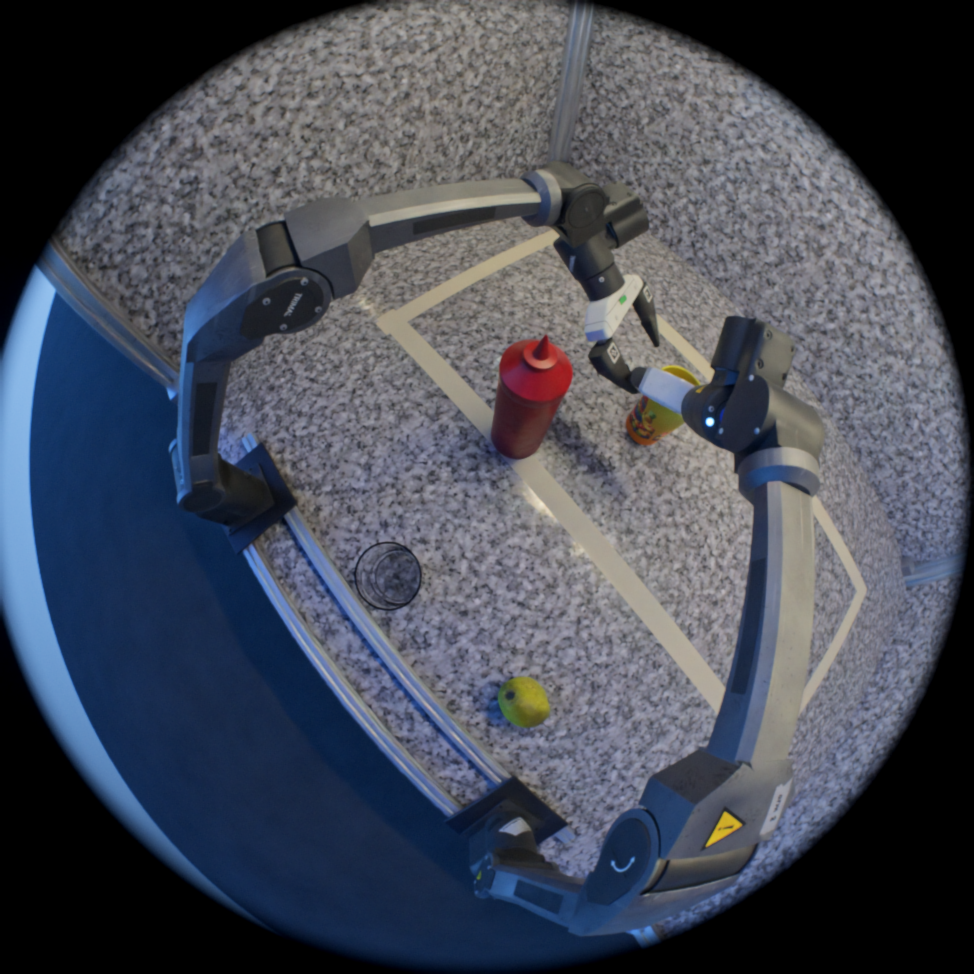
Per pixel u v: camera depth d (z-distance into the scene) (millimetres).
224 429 542
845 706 405
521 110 533
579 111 553
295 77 252
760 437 176
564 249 341
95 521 1243
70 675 972
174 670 1089
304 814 956
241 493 426
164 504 1287
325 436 540
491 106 494
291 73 240
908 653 335
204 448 308
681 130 429
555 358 342
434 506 514
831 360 510
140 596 1164
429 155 545
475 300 619
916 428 362
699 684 443
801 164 282
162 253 360
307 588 476
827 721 401
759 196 418
